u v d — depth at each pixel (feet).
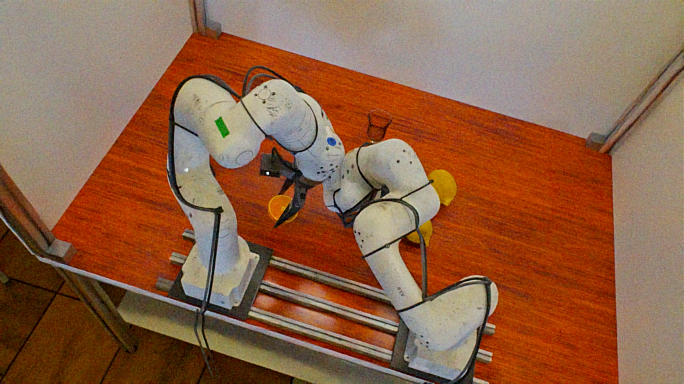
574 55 4.391
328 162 3.185
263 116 2.498
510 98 4.947
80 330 5.912
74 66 3.539
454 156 4.750
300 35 5.032
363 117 4.873
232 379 5.828
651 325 3.574
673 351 3.268
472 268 4.126
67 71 3.482
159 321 5.323
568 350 3.845
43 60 3.224
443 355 3.364
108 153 4.289
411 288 2.759
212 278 3.014
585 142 5.064
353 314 3.729
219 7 5.028
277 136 2.712
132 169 4.232
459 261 4.146
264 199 4.235
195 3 4.938
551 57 4.467
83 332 5.904
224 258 3.315
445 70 4.891
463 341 3.407
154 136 4.444
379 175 2.997
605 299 4.124
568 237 4.411
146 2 4.194
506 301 4.003
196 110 2.594
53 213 3.810
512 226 4.400
